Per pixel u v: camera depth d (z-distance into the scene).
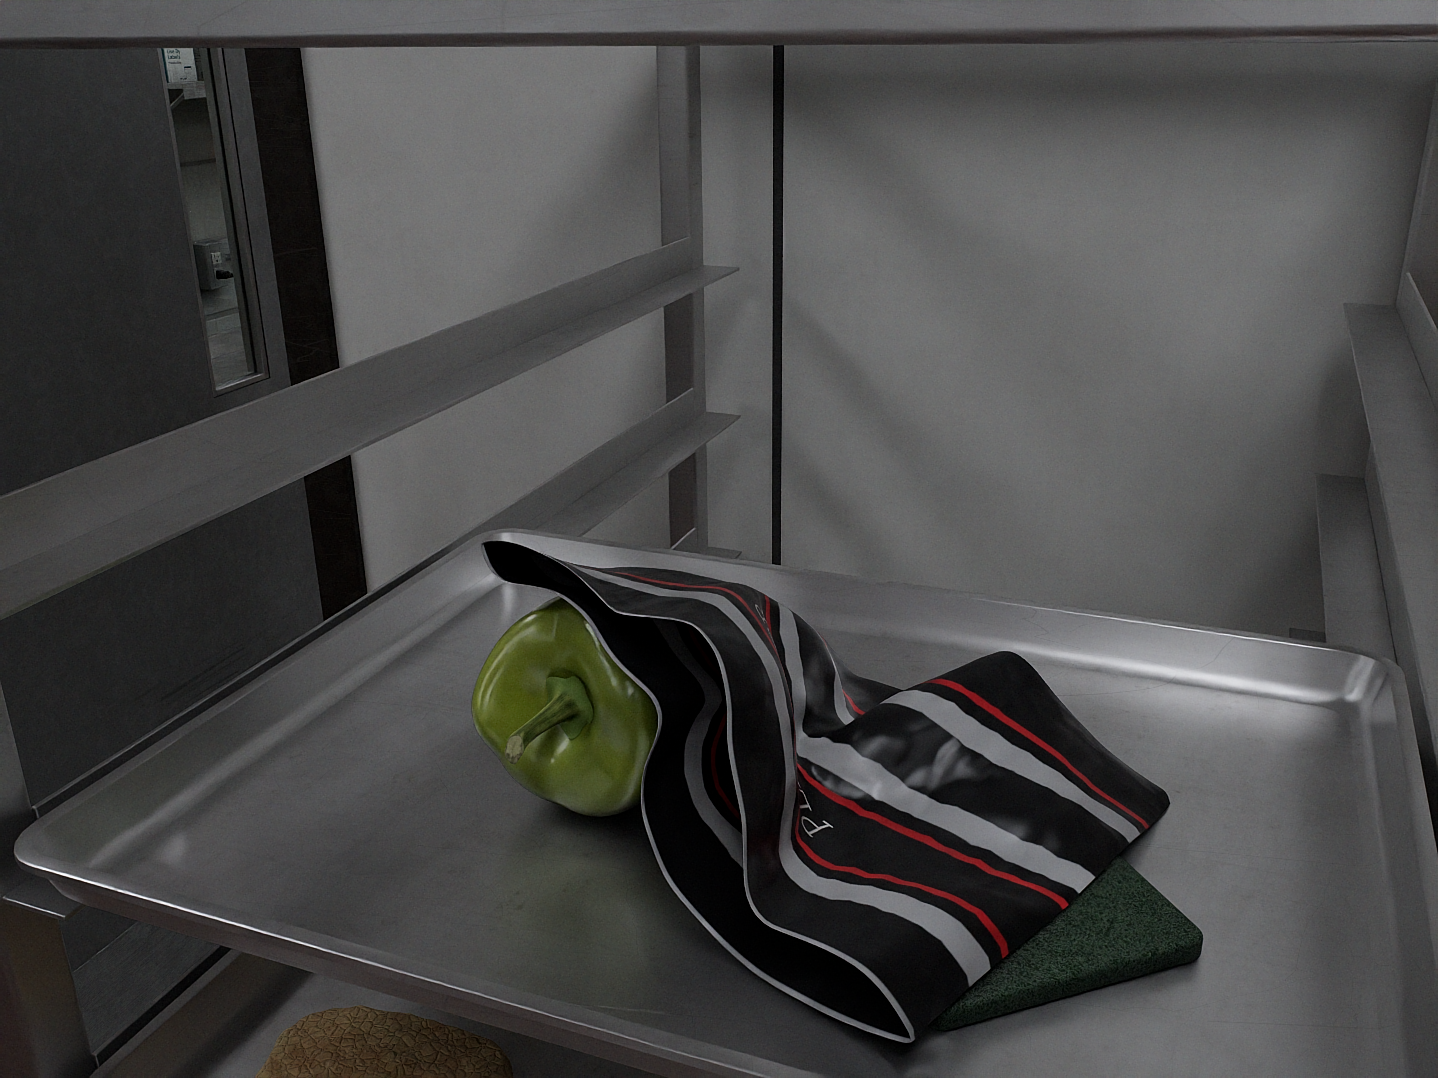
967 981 0.389
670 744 0.452
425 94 1.061
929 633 0.636
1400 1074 0.370
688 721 0.459
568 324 0.791
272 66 1.095
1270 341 0.889
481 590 0.695
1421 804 0.459
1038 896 0.429
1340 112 0.826
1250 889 0.452
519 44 0.272
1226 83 0.844
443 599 0.671
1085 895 0.436
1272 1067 0.376
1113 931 0.418
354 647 0.608
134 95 2.054
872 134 0.939
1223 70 0.842
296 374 1.200
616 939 0.432
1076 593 1.004
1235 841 0.479
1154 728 0.555
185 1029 0.536
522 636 0.485
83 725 2.121
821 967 0.409
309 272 1.155
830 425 1.031
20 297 1.910
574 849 0.479
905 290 0.970
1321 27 0.217
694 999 0.405
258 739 0.548
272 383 2.435
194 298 2.227
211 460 0.529
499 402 1.139
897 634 0.640
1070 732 0.510
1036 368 0.954
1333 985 0.407
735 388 1.051
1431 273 0.783
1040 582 1.011
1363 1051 0.381
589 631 0.468
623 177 1.022
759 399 1.046
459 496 1.191
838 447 1.035
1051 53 0.876
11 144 1.864
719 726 0.479
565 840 0.484
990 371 0.968
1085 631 0.610
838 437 1.032
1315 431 0.898
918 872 0.437
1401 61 0.804
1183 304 0.901
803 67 0.941
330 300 1.167
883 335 0.989
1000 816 0.467
